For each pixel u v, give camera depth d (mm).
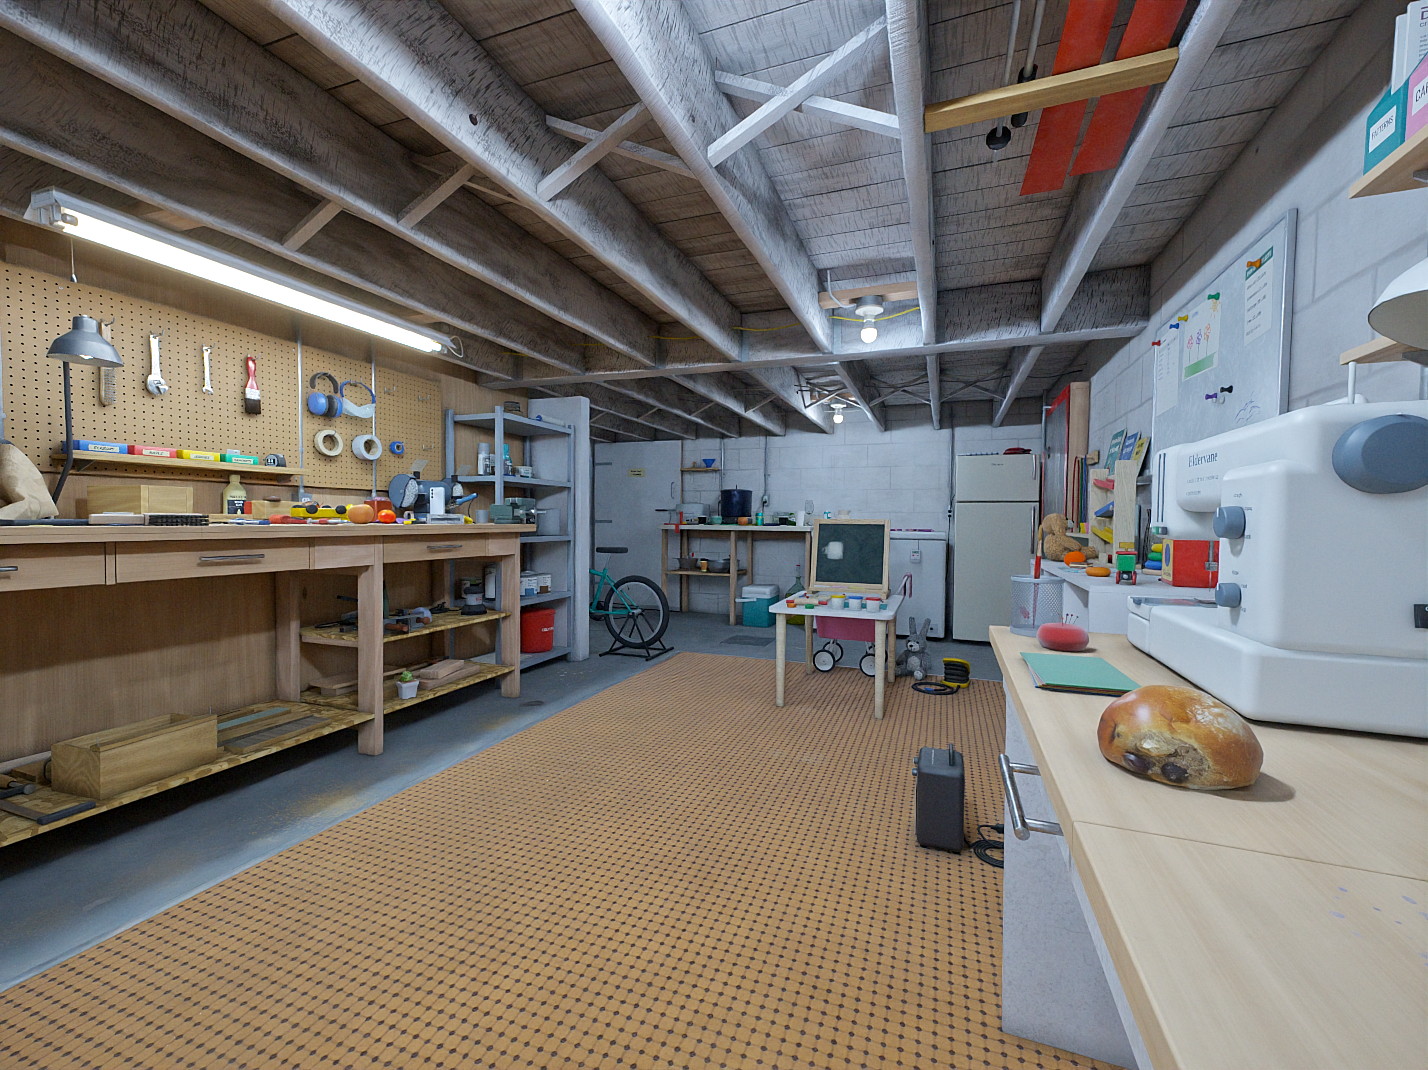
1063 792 433
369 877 1560
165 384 2156
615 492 6244
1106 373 3027
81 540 1498
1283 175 1471
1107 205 1515
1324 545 558
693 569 5771
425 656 3270
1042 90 1116
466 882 1539
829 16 1238
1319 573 560
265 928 1371
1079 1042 1066
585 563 3967
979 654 4243
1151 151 1297
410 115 1198
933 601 4641
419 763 2288
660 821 1849
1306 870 342
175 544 1741
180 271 1990
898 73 1070
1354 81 1228
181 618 2234
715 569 5411
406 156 1685
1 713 1828
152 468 2125
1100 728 497
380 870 1590
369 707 2360
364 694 2368
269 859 1642
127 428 2061
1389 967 270
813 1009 1152
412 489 2941
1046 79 1109
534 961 1269
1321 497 558
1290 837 377
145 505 1854
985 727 2724
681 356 3120
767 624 5215
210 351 2282
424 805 1945
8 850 1707
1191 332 1945
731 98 1476
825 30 1272
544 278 2260
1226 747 434
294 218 1849
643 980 1219
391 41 1112
